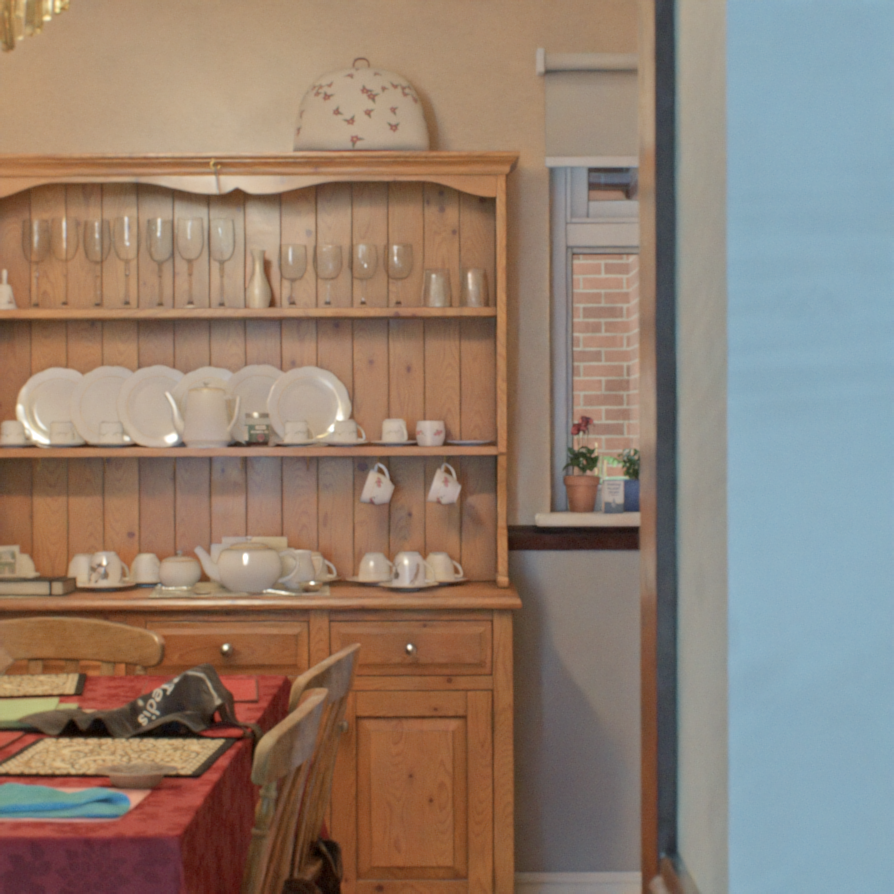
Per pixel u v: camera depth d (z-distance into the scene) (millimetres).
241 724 3156
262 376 4866
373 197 4878
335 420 4865
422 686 4464
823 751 889
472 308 4749
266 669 4464
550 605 4921
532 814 4926
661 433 1088
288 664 4459
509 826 4466
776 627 888
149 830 2348
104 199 4879
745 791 889
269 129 4912
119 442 4724
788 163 886
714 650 936
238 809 2963
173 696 3156
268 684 3705
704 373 968
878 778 889
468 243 4878
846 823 889
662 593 1088
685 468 1048
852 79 886
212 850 2633
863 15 886
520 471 4918
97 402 4861
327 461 4884
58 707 3304
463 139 4911
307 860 3572
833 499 888
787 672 888
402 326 4881
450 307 4750
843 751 889
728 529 888
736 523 888
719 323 914
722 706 909
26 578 4557
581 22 4908
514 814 4926
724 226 896
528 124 4911
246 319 4863
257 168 4698
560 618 4921
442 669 4463
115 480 4885
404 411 4882
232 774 2885
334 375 4872
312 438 4852
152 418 4861
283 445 4765
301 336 4881
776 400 887
